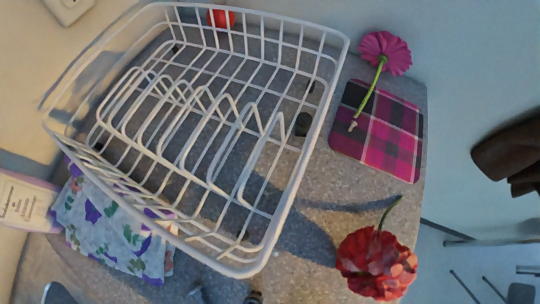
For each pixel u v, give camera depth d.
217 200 0.238
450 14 0.195
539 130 0.186
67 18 0.166
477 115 0.306
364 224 0.227
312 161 0.260
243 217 0.230
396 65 0.293
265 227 0.226
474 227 0.771
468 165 0.443
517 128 0.238
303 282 0.200
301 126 0.238
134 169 0.252
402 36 0.272
